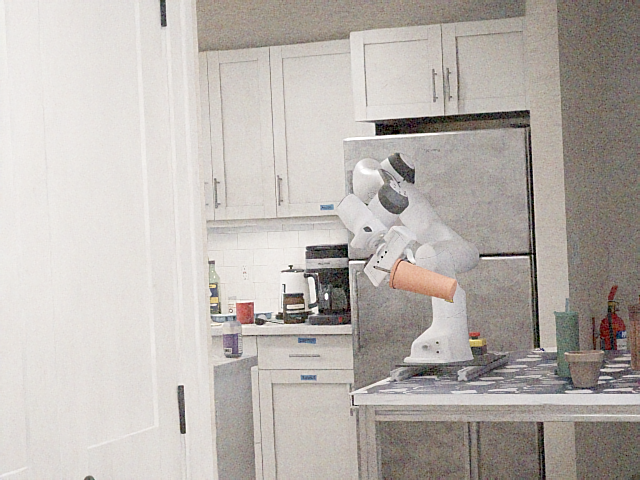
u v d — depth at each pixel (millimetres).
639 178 6717
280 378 6689
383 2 7104
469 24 6343
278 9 7291
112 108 2723
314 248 6609
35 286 2452
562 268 6022
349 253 6391
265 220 7020
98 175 2669
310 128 6912
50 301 2492
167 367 2864
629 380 4633
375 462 4596
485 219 6179
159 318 2841
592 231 6477
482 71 6338
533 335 6138
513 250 6143
